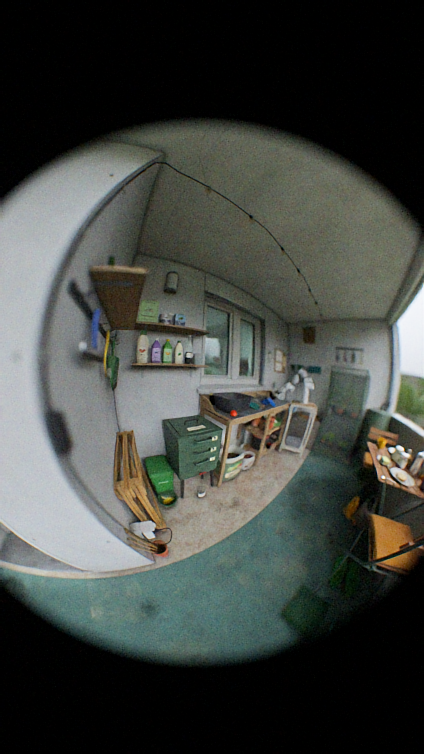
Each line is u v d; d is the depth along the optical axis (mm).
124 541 194
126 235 247
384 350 563
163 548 411
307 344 1925
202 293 1155
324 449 1487
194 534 581
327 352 1571
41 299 59
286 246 466
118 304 379
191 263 947
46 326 88
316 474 1015
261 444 1414
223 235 526
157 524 537
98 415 438
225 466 1175
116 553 168
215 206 244
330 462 1126
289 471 1227
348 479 685
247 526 623
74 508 117
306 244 347
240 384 1792
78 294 151
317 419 1579
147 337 1002
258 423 1742
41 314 70
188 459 908
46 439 99
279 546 364
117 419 989
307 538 331
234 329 1588
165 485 956
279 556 283
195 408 1382
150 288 887
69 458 151
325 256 352
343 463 986
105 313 429
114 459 565
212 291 1207
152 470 936
